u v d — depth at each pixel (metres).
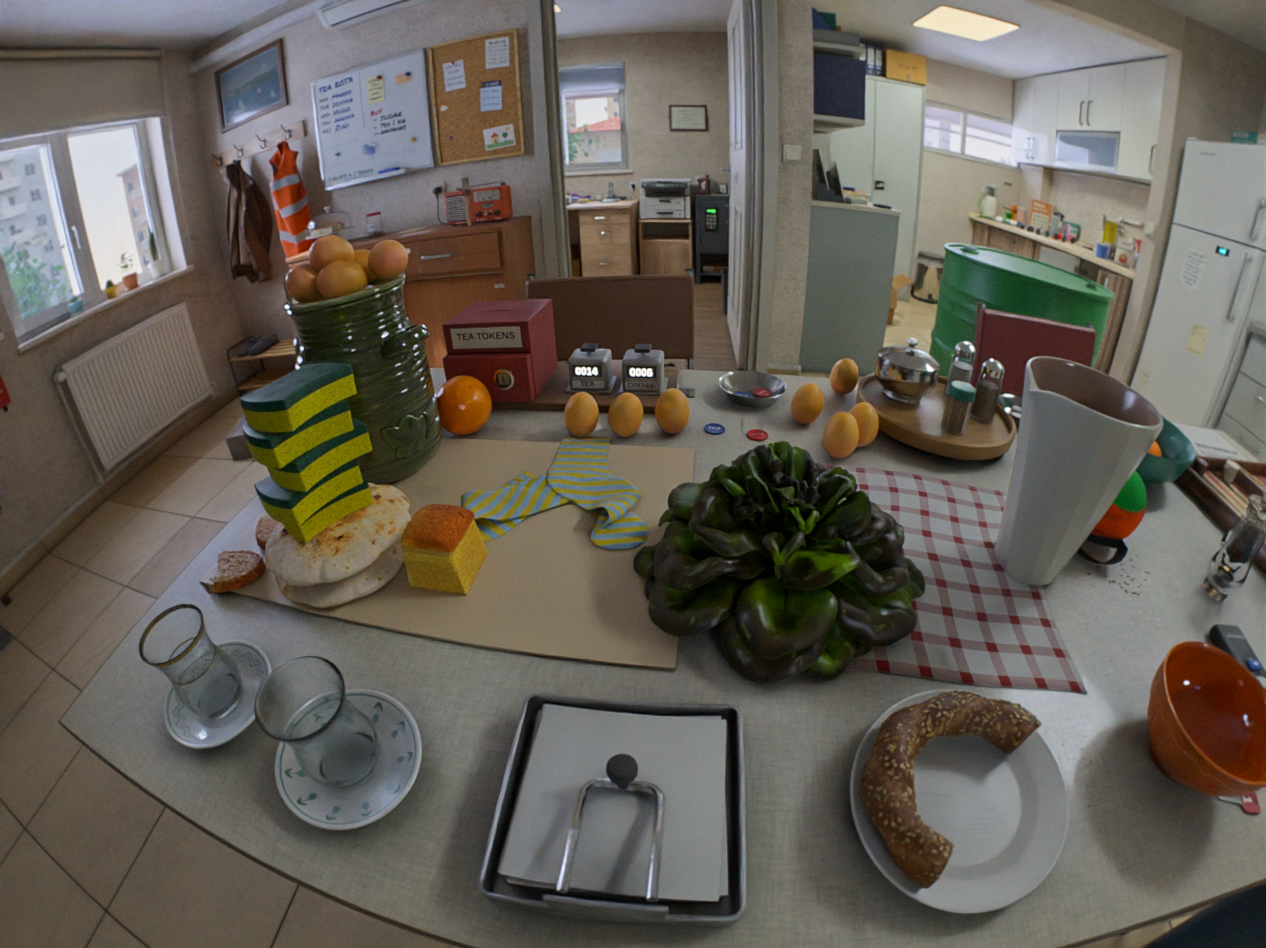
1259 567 0.343
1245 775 0.163
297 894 0.717
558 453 0.631
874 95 3.223
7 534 1.363
